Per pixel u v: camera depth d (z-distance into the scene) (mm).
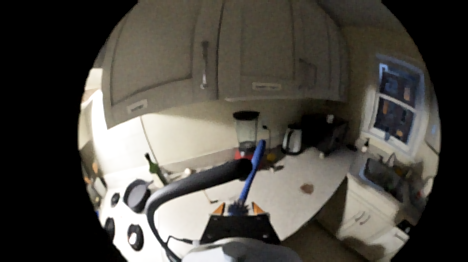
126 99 113
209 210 380
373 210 326
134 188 290
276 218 368
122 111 113
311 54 384
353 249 318
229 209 168
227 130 677
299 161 740
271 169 640
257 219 107
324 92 544
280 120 885
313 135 882
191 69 211
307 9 245
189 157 586
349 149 854
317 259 447
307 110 1035
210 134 625
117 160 235
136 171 342
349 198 557
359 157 713
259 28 240
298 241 732
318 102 1100
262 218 109
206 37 182
